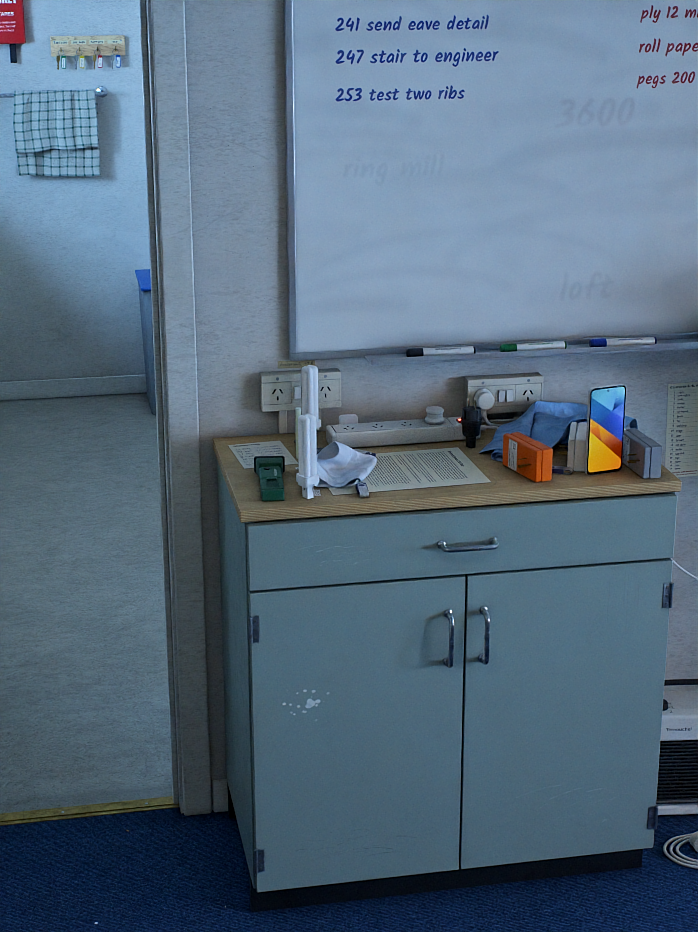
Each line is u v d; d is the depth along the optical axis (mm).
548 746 3043
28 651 4216
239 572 2926
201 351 3131
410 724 2970
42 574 4714
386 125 3049
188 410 3150
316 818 2995
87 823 3411
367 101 3028
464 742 3005
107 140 6196
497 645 2952
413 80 3032
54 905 3127
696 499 3448
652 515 2929
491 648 2952
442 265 3159
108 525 5096
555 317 3240
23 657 4182
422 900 3141
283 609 2845
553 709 3019
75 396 6482
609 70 3100
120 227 6312
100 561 4809
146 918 3086
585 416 3117
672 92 3138
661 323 3290
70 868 3249
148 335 6109
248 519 2790
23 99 6003
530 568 2915
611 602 2970
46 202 6226
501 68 3057
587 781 3086
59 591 4594
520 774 3051
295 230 3076
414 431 3124
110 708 3910
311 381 3102
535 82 3079
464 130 3082
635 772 3100
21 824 3408
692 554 3490
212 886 3188
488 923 3068
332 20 2968
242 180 3041
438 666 2942
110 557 4839
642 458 2930
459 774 3025
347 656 2900
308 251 3098
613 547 2934
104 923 3070
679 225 3229
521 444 2943
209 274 3086
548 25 3049
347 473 2945
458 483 2915
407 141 3067
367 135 3048
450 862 3084
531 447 2918
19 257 6273
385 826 3030
